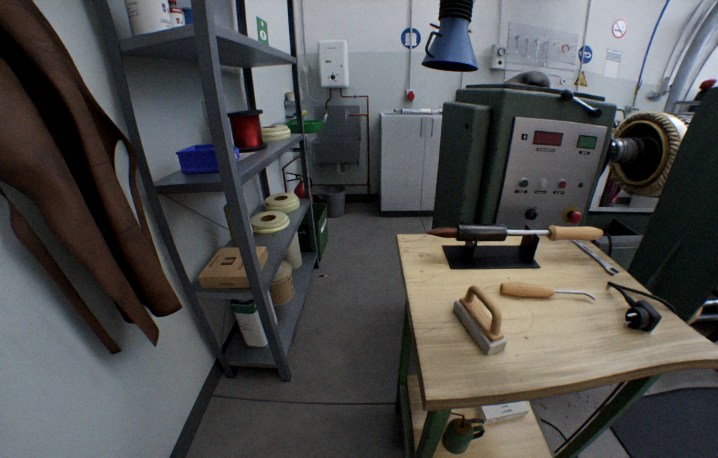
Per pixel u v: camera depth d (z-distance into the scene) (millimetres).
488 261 554
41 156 355
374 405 1037
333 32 2193
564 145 674
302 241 1885
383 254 2047
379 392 1089
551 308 428
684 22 1984
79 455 467
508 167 709
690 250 585
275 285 1331
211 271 919
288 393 1081
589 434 500
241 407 1011
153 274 610
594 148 673
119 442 560
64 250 478
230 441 883
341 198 2555
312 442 903
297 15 2115
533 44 2177
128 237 550
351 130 2607
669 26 1999
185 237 948
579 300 440
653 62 2153
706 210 544
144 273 592
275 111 1927
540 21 2080
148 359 718
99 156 473
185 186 708
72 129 446
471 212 832
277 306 1392
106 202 498
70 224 403
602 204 2624
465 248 591
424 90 2434
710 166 532
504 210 771
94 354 533
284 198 1568
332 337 1358
